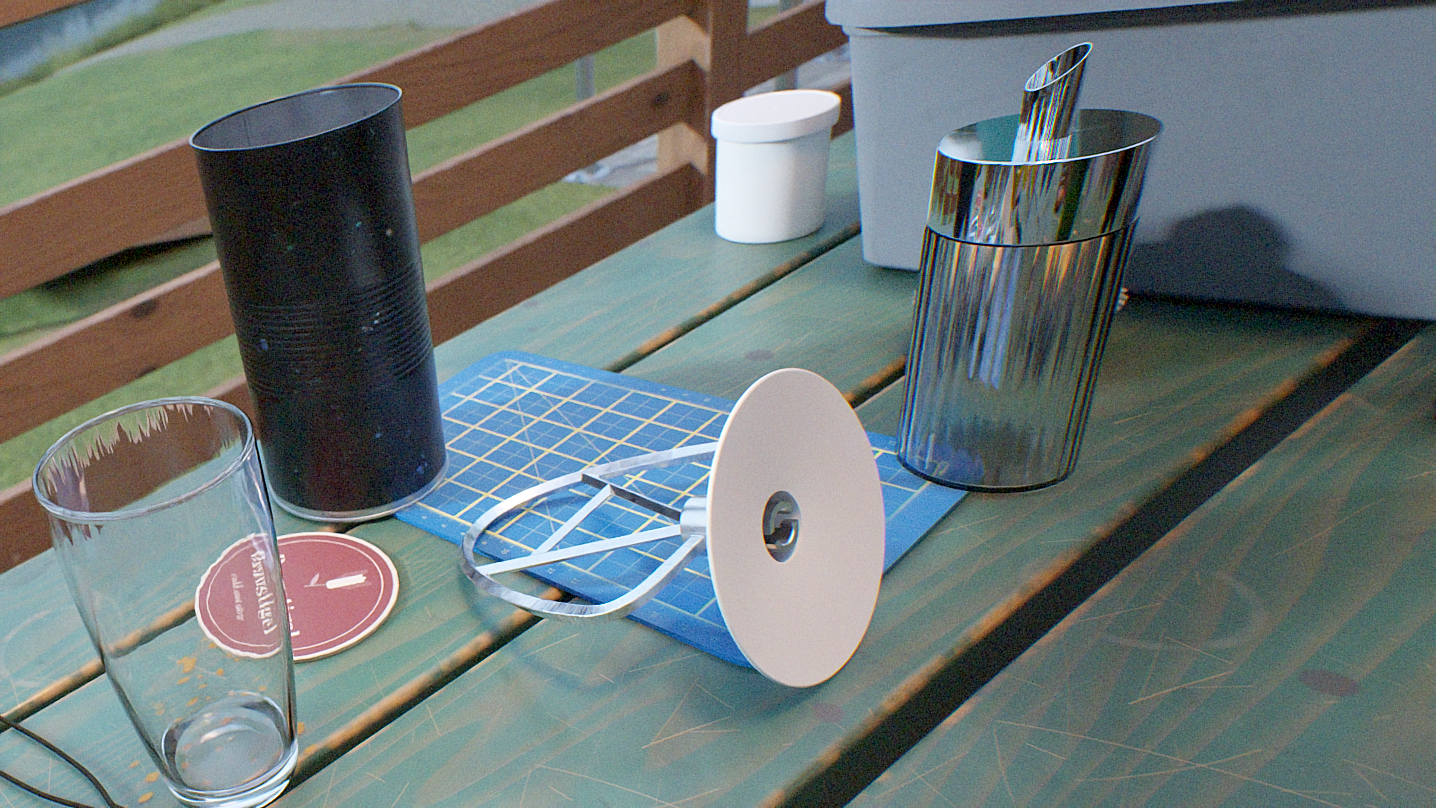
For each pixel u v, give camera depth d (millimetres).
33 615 538
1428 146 437
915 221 598
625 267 729
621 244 1587
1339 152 456
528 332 679
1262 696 336
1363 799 303
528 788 369
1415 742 314
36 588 559
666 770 362
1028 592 394
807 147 670
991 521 428
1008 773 331
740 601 352
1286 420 471
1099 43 492
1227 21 457
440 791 378
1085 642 367
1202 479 444
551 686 408
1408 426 422
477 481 539
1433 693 326
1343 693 331
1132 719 338
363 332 483
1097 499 425
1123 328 523
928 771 338
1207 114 479
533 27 1356
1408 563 367
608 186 3024
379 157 452
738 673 391
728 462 350
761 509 370
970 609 391
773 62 1626
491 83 1351
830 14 563
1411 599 355
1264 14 448
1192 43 469
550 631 435
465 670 441
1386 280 468
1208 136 482
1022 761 334
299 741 417
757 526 367
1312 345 478
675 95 1537
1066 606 417
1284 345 483
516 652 429
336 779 395
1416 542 374
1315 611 358
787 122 660
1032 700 352
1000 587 397
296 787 397
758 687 383
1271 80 458
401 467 522
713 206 785
